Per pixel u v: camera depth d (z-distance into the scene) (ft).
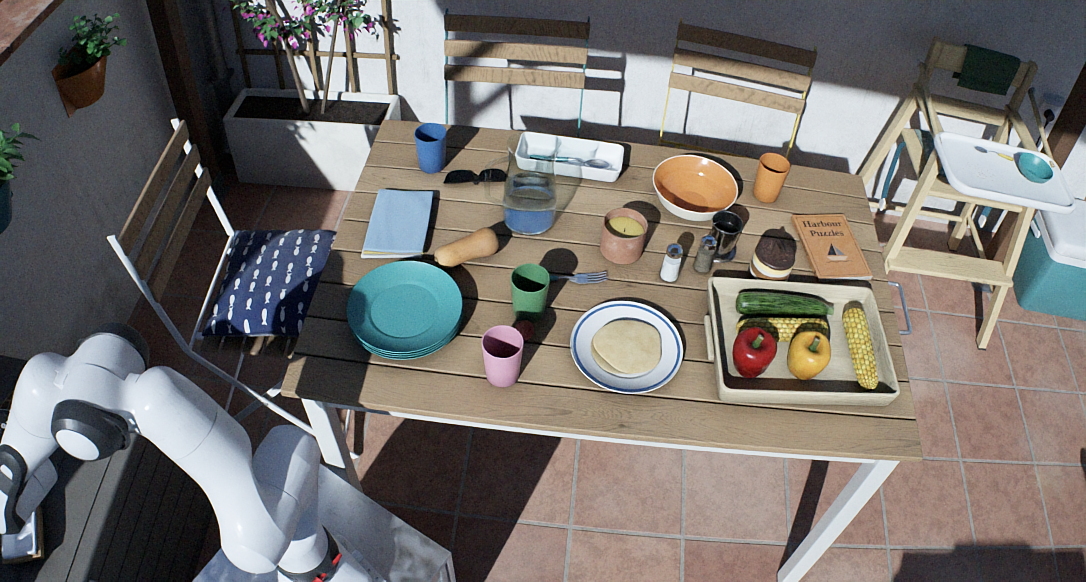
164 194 8.159
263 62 8.560
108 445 3.054
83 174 6.450
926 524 6.777
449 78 7.092
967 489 7.031
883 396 4.566
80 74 5.788
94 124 6.501
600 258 5.315
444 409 4.481
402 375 4.607
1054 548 6.603
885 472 4.709
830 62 7.979
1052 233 7.979
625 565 6.430
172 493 5.544
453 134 6.060
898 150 7.668
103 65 6.026
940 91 8.038
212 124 9.134
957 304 8.621
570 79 7.073
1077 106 6.666
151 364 7.315
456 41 6.830
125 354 3.283
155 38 7.346
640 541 6.581
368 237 5.209
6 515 3.443
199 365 7.367
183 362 7.370
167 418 3.186
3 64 4.967
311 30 7.868
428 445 7.040
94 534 4.363
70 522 4.377
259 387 7.272
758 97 7.143
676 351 4.793
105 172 6.842
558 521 6.657
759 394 4.545
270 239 6.104
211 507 6.333
